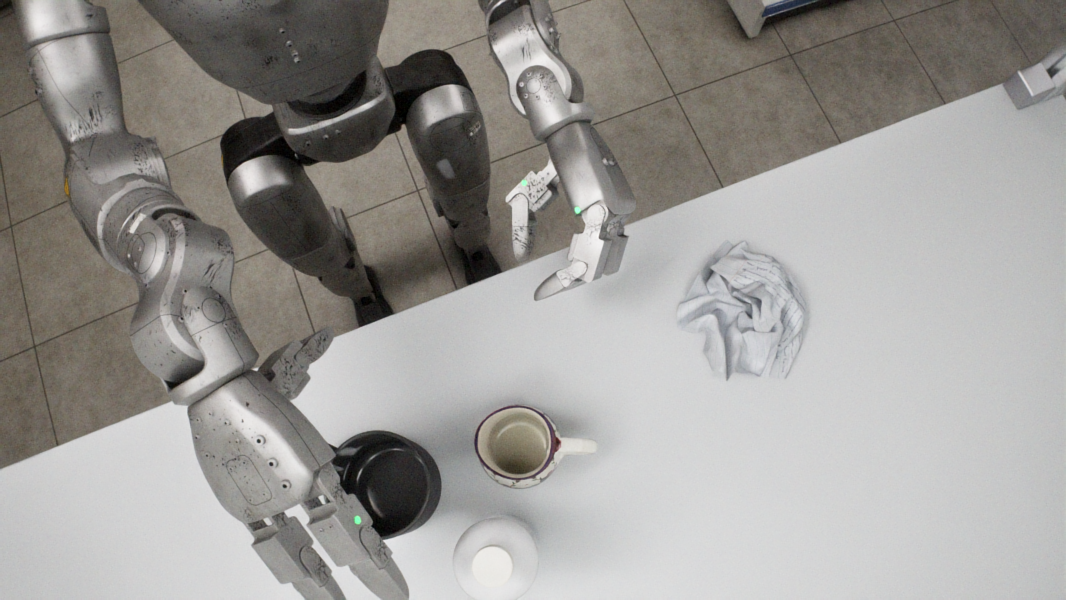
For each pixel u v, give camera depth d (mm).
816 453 720
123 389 1523
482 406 733
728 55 1705
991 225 777
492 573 506
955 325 750
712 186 1625
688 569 694
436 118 895
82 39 507
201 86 1695
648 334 750
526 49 624
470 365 743
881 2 1745
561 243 1595
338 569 696
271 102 739
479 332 751
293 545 473
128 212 475
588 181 602
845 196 785
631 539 702
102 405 1514
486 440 639
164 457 722
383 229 1605
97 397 1518
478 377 740
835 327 750
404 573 695
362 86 833
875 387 735
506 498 712
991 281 761
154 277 445
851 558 694
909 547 696
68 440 1496
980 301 756
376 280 1559
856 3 1743
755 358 725
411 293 1570
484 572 507
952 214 780
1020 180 790
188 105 1683
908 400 731
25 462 719
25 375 1530
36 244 1604
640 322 753
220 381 435
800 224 777
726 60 1701
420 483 709
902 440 722
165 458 721
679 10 1735
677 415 730
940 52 1711
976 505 704
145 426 729
